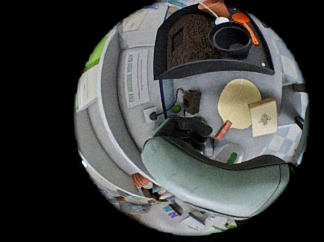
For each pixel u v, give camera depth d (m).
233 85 0.177
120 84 0.212
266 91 0.105
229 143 0.262
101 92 0.059
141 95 0.331
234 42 0.094
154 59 0.225
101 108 0.069
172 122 0.067
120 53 0.107
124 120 0.284
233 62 0.102
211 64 0.140
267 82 0.091
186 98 0.314
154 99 0.405
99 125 0.126
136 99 0.315
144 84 0.324
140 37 0.132
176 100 0.490
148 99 0.371
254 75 0.118
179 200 0.709
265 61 0.060
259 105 0.105
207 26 0.095
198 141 0.079
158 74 0.272
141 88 0.318
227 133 0.264
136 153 0.287
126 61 0.174
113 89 0.153
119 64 0.148
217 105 0.265
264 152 0.594
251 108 0.123
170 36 0.180
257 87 0.126
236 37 0.067
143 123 0.386
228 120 0.230
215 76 0.225
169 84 0.448
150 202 0.293
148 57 0.271
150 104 0.395
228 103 0.212
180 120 0.078
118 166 0.213
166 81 0.425
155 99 0.410
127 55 0.155
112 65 0.084
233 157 0.135
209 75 0.242
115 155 0.217
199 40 0.138
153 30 0.149
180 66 0.151
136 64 0.235
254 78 0.123
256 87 0.124
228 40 0.094
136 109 0.334
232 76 0.178
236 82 0.166
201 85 0.290
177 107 0.444
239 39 0.068
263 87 0.109
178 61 0.215
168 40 0.202
